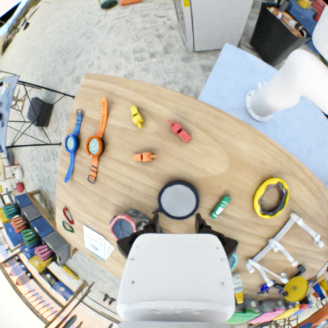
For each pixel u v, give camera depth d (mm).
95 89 332
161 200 311
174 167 308
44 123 1333
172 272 81
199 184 299
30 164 1717
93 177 367
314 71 77
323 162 291
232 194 281
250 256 286
